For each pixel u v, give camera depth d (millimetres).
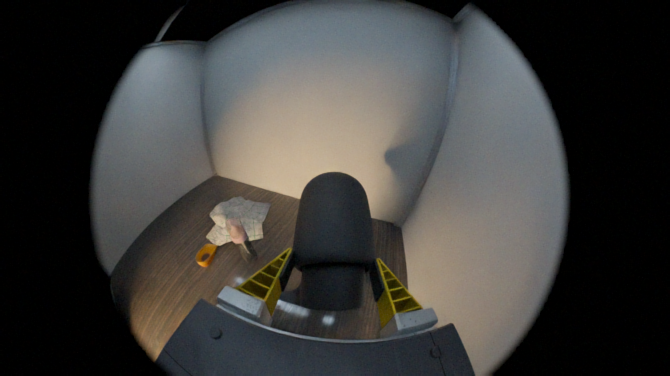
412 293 312
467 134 218
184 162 517
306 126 476
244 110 486
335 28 238
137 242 203
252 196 647
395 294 73
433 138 370
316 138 493
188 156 535
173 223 387
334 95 390
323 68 341
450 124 294
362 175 527
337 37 261
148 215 308
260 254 404
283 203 635
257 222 480
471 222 188
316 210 119
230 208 484
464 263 173
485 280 104
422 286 282
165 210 424
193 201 535
